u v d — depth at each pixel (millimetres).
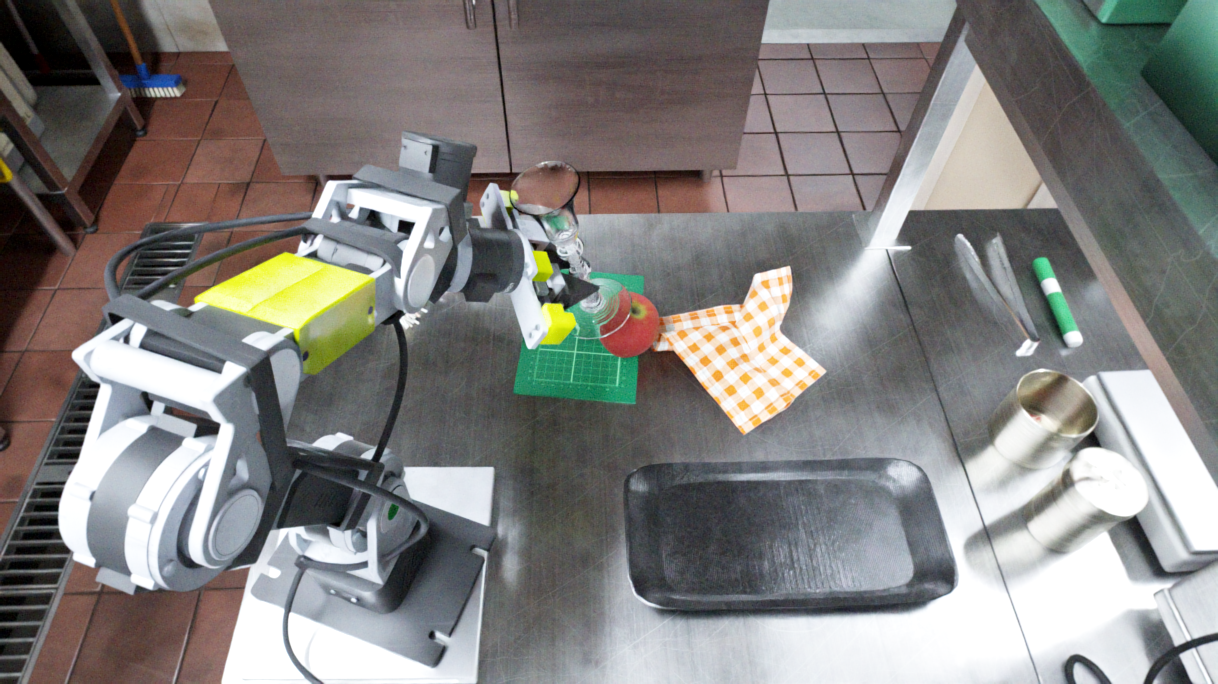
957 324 880
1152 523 709
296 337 408
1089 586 697
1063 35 294
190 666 1435
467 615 657
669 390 819
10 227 2119
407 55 1788
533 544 714
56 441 1726
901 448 781
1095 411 732
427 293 530
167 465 362
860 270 928
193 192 2214
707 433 788
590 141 2010
